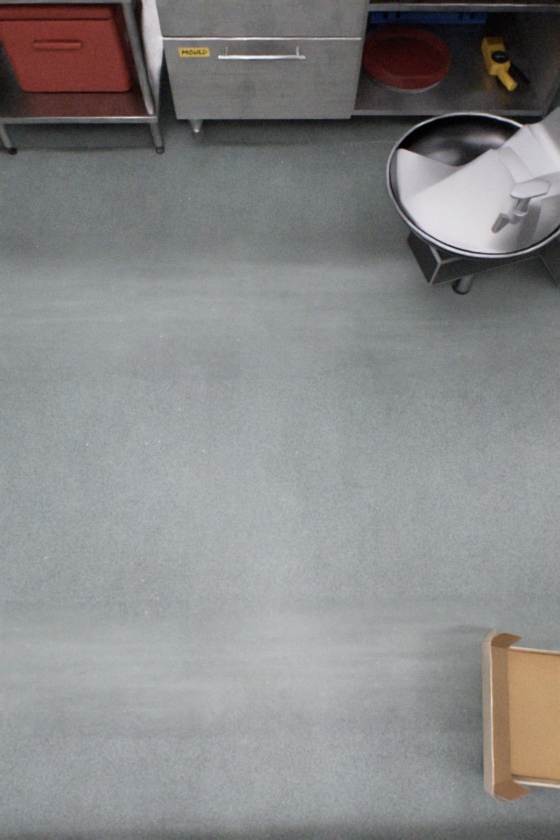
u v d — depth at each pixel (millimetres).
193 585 1448
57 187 1917
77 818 1261
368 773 1300
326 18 1565
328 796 1282
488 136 1527
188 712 1341
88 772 1294
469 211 1313
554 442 1602
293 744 1319
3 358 1678
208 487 1542
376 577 1460
